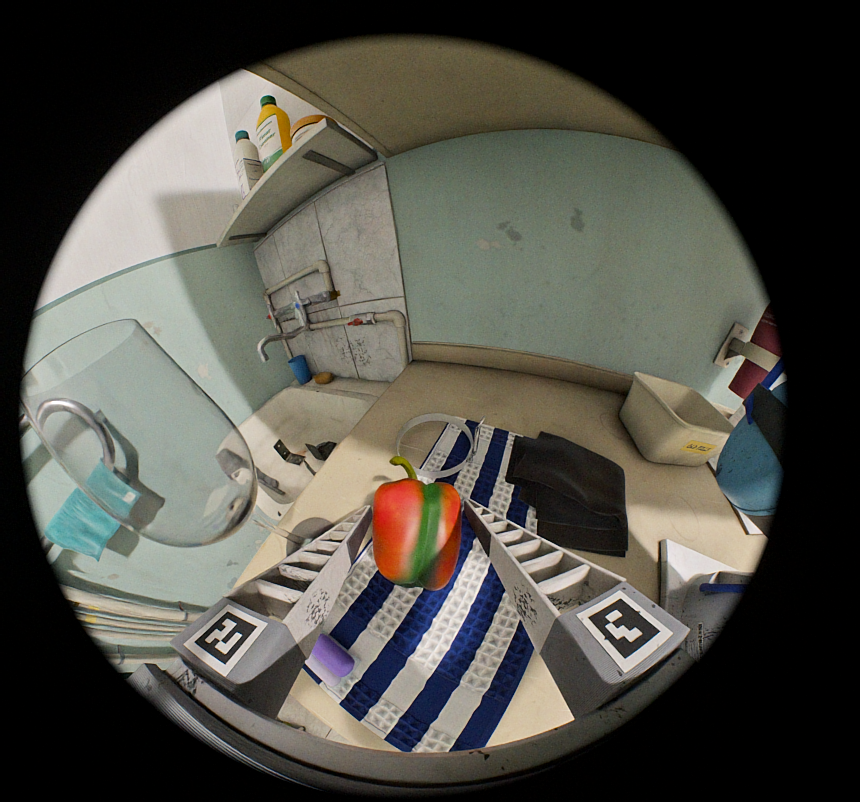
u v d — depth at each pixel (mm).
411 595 117
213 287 330
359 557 147
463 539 150
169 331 257
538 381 330
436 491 131
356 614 106
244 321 465
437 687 54
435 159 149
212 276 313
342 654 72
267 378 608
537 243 196
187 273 244
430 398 331
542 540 58
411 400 333
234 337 450
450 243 261
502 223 199
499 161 121
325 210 264
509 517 156
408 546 100
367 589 123
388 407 327
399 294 368
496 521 93
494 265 258
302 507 196
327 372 617
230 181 190
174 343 280
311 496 208
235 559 487
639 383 160
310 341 583
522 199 155
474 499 179
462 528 158
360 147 128
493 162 126
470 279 296
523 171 119
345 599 116
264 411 570
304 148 100
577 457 170
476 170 146
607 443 188
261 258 404
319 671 58
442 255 283
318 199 246
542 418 253
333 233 304
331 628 94
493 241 228
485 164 133
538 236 187
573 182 95
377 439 271
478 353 380
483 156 123
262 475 424
